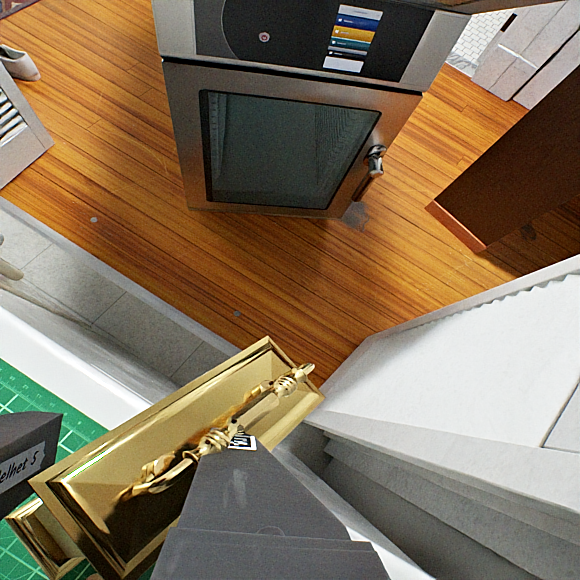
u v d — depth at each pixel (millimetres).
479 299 692
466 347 587
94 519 107
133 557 107
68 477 110
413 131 1663
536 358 406
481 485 326
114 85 1466
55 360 292
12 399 275
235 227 1356
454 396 475
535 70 1655
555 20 1471
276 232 1378
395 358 824
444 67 1848
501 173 1178
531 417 342
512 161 1123
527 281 581
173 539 59
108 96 1444
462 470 340
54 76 1432
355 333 1306
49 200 1266
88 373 294
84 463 115
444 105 1755
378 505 756
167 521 117
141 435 129
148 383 578
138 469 122
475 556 478
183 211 1341
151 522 114
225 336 1224
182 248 1295
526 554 381
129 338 1169
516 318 523
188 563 54
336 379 1113
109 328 1168
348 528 296
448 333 695
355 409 765
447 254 1479
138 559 107
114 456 120
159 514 117
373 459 833
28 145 1228
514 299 574
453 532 539
